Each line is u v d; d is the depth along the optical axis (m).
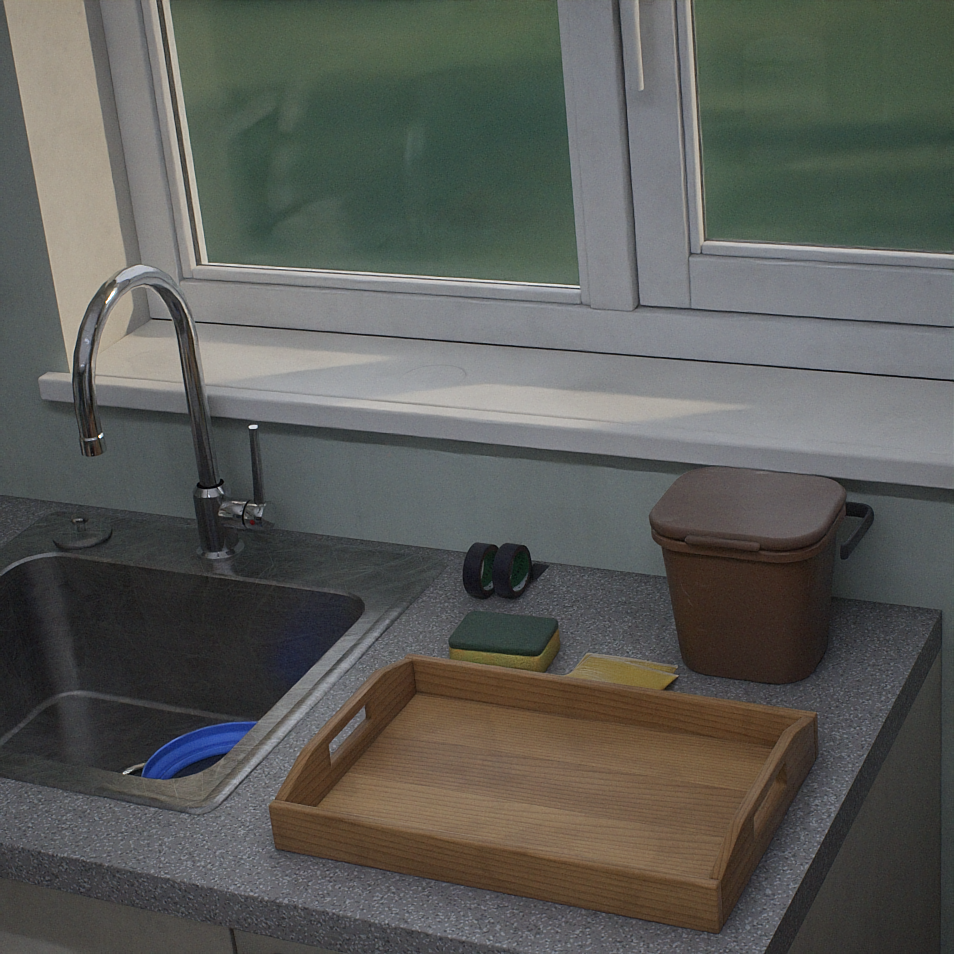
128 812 1.908
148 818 1.896
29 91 2.330
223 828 1.870
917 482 2.024
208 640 2.355
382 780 1.899
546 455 2.220
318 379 2.351
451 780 1.888
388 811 1.853
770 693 1.985
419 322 2.423
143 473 2.465
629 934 1.677
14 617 2.396
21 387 2.491
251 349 2.456
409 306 2.420
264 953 1.856
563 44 2.215
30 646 2.422
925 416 2.104
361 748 1.940
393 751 1.941
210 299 2.535
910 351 2.183
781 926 1.676
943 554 2.072
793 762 1.808
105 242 2.487
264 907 1.774
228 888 1.787
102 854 1.851
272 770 1.949
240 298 2.516
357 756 1.934
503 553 2.185
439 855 1.754
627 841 1.777
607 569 2.244
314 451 2.346
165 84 2.454
